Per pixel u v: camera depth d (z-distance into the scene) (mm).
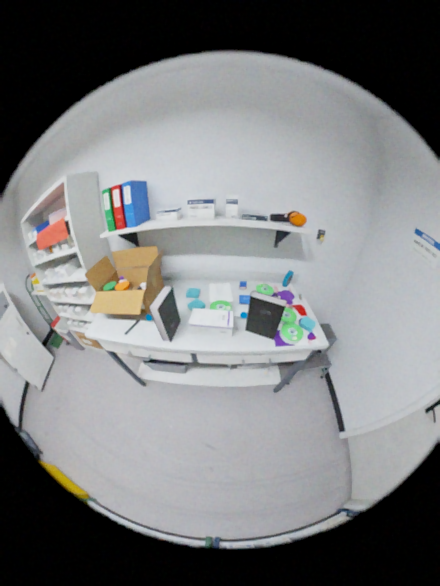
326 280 1150
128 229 649
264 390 1313
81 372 1148
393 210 512
